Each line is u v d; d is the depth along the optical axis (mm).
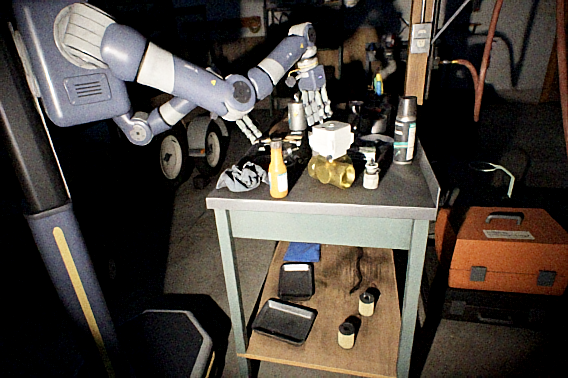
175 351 1295
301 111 1452
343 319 1398
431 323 1657
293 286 1591
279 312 1454
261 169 1063
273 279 1650
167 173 2753
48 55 744
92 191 2429
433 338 1580
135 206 3035
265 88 890
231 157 3999
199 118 3275
